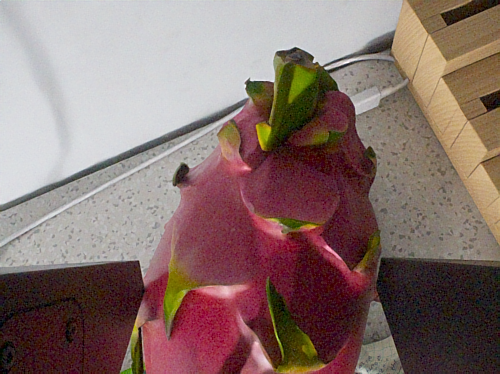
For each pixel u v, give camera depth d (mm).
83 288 82
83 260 284
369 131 285
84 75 234
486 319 64
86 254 286
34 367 64
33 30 199
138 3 207
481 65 243
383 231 262
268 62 281
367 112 290
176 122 301
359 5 265
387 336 242
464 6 248
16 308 59
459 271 72
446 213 260
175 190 292
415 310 93
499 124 230
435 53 241
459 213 259
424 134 279
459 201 261
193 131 306
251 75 286
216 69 268
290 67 104
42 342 66
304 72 106
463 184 264
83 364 82
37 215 301
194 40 241
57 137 269
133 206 292
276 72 103
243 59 269
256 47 264
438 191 265
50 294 69
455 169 267
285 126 113
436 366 82
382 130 284
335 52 298
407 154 276
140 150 315
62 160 291
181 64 253
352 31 284
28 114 244
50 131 262
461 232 255
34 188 308
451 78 243
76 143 281
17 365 59
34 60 214
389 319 112
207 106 298
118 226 289
